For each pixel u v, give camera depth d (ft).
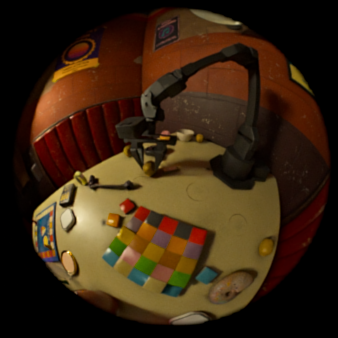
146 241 0.430
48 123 0.619
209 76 1.038
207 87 1.208
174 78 0.485
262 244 0.273
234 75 0.741
